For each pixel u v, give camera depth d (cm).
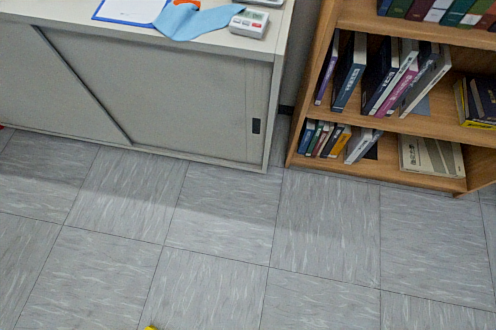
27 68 82.2
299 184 124.7
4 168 126.1
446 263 111.3
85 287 105.9
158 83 79.5
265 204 120.6
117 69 77.2
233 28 59.4
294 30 94.7
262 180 125.3
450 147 120.0
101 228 115.4
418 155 118.2
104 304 103.6
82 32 63.7
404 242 114.6
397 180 117.7
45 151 130.0
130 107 95.0
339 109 86.7
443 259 112.0
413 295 106.3
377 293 106.4
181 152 121.3
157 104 89.9
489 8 52.4
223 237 114.5
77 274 107.8
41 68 80.8
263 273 108.9
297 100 119.2
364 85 89.4
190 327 100.9
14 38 70.9
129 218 117.3
